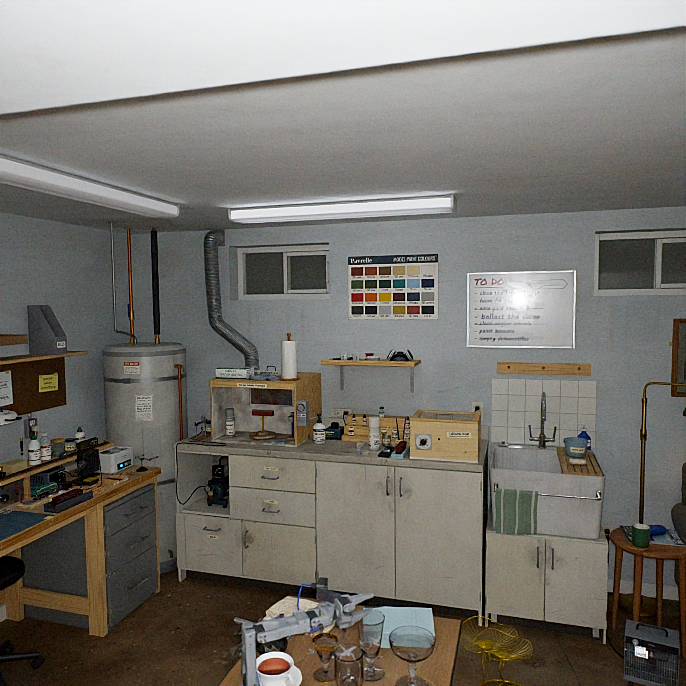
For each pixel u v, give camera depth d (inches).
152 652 116.87
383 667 65.00
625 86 56.11
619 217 133.21
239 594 139.79
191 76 30.40
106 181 97.20
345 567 132.63
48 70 29.44
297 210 121.01
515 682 105.85
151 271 169.81
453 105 61.09
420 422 126.74
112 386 149.25
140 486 134.36
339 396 155.81
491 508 136.51
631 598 134.03
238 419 154.90
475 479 122.70
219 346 165.13
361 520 130.71
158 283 155.17
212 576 146.49
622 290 138.76
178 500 143.42
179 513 144.58
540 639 120.05
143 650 117.58
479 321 143.47
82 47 26.84
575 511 118.41
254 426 153.68
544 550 119.62
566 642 118.91
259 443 141.60
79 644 119.87
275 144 75.48
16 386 132.46
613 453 137.13
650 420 134.34
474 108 62.10
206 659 114.40
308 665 65.49
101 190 97.46
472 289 143.41
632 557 137.54
